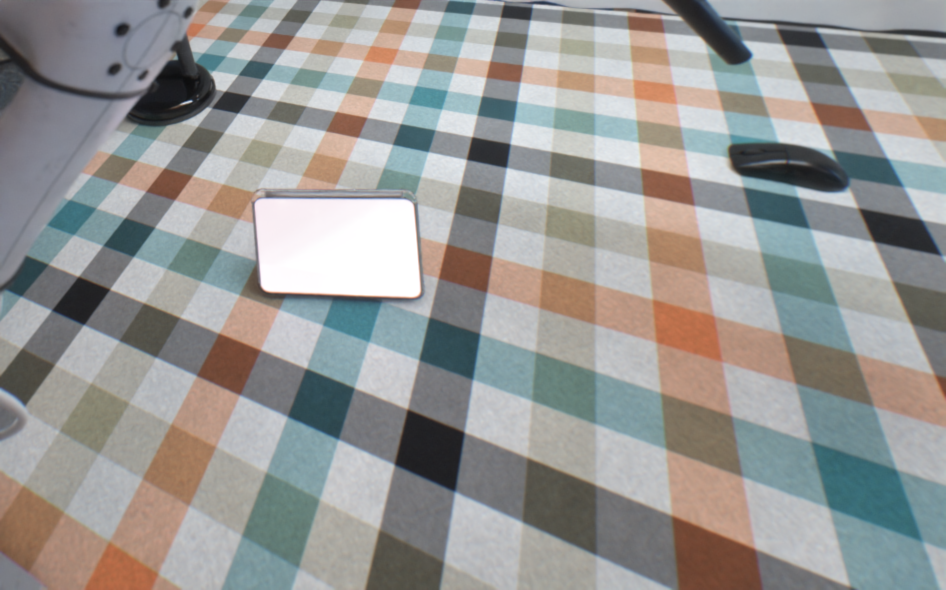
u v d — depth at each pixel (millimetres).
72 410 657
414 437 585
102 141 308
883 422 541
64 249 858
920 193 735
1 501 590
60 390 678
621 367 613
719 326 634
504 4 1261
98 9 252
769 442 540
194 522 551
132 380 676
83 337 732
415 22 1251
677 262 703
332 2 1380
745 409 565
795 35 1032
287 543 528
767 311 640
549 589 478
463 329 671
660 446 550
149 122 1070
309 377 650
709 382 589
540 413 588
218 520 550
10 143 264
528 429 577
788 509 499
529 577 486
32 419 655
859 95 889
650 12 1343
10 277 316
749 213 745
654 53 1046
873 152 797
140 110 1072
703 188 788
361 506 543
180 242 838
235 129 1035
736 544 485
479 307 691
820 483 510
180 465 594
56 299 786
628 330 644
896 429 535
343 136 979
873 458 520
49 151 275
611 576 479
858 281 653
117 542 547
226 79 1172
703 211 758
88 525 561
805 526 488
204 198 904
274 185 906
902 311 620
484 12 1245
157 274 797
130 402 655
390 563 506
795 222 726
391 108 1022
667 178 810
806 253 690
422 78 1082
